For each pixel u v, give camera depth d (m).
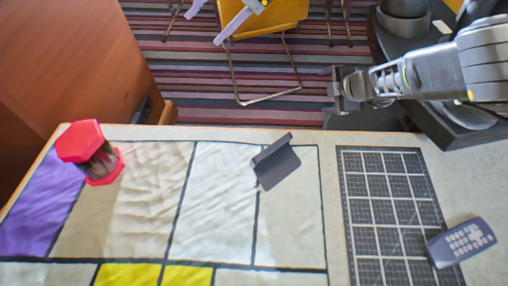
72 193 0.631
